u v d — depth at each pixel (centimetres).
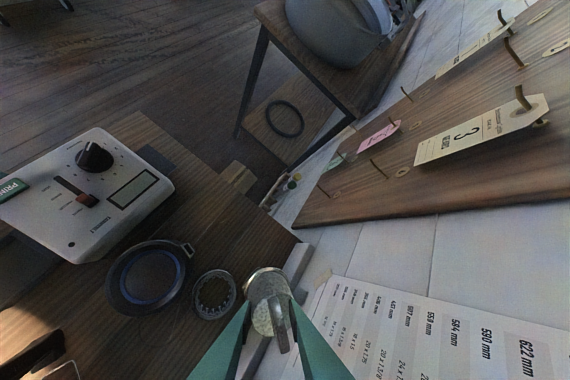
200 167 37.6
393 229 24.1
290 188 81.4
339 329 20.4
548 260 12.0
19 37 104.4
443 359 12.6
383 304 18.4
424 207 20.5
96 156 22.7
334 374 6.6
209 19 167.1
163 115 125.4
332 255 30.8
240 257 35.8
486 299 13.0
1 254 21.7
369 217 27.6
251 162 143.0
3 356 21.7
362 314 19.4
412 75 61.6
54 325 23.9
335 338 20.1
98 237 21.7
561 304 10.5
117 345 25.7
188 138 128.0
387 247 22.9
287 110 145.3
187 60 145.5
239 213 38.2
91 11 125.3
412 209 21.7
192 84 141.2
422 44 79.5
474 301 13.5
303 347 8.4
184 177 35.7
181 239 32.6
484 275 14.0
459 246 16.6
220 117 143.1
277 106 142.1
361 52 67.2
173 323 28.9
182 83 138.0
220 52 161.5
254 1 201.5
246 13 190.4
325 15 57.0
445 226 18.8
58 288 25.0
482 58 31.0
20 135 92.9
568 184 12.4
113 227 22.5
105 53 121.3
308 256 35.4
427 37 80.8
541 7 27.4
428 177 22.8
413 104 41.0
